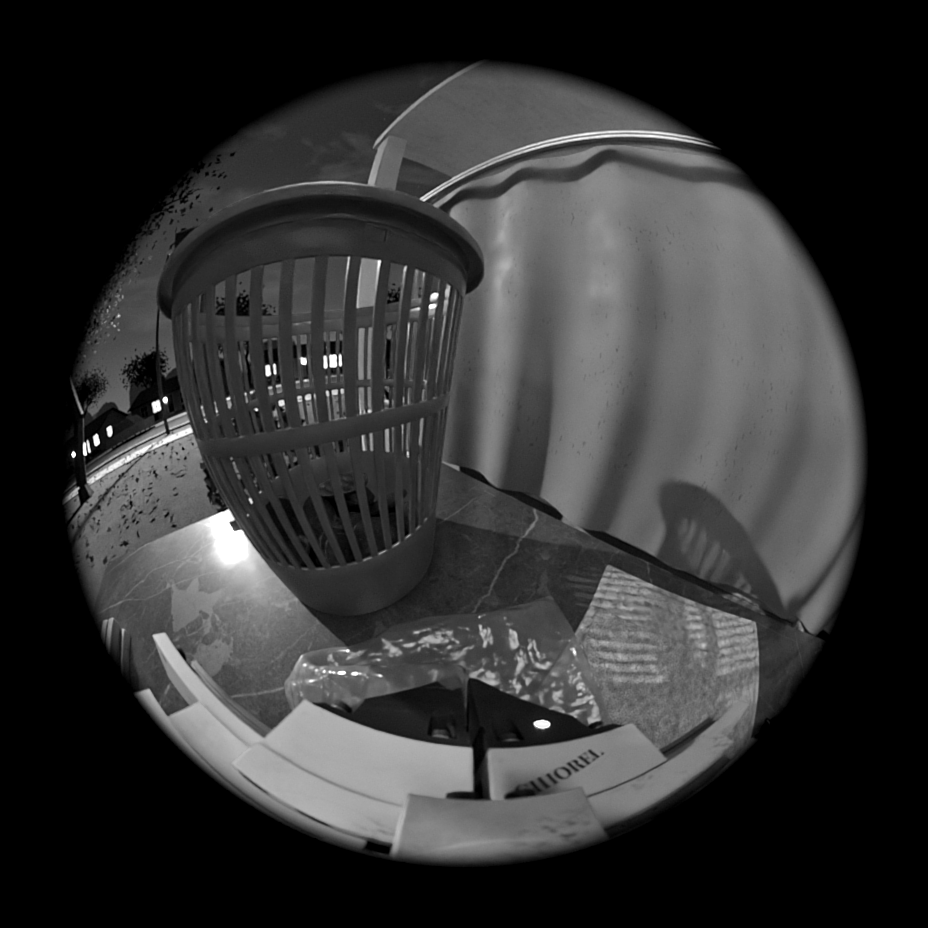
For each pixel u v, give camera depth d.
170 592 0.092
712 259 0.081
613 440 0.257
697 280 0.113
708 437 0.171
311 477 0.102
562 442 0.337
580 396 0.290
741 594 0.138
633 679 0.106
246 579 0.177
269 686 0.083
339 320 0.256
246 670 0.084
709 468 0.174
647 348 0.195
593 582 0.227
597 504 0.297
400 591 0.199
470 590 0.226
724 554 0.160
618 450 0.258
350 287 0.071
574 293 0.244
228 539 0.222
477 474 0.539
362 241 0.061
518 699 0.055
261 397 0.072
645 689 0.091
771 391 0.084
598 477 0.284
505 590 0.226
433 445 0.169
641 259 0.147
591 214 0.159
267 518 0.102
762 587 0.099
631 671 0.114
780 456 0.086
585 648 0.150
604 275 0.195
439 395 0.153
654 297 0.163
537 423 0.355
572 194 0.156
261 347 0.063
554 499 0.370
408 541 0.179
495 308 0.334
